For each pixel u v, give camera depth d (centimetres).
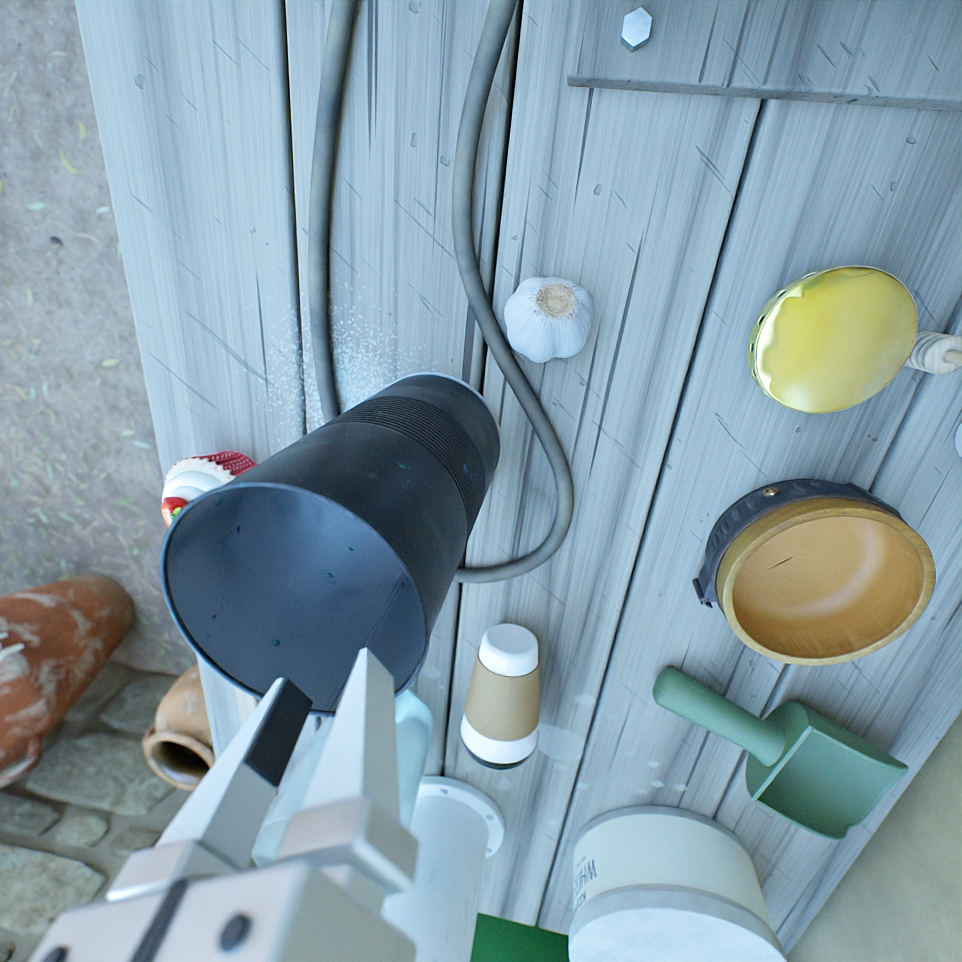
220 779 15.0
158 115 30.0
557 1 24.8
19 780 130.3
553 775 47.3
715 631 37.9
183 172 31.0
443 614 41.7
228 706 51.3
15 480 142.2
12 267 115.9
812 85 23.3
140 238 33.2
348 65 27.3
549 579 38.5
